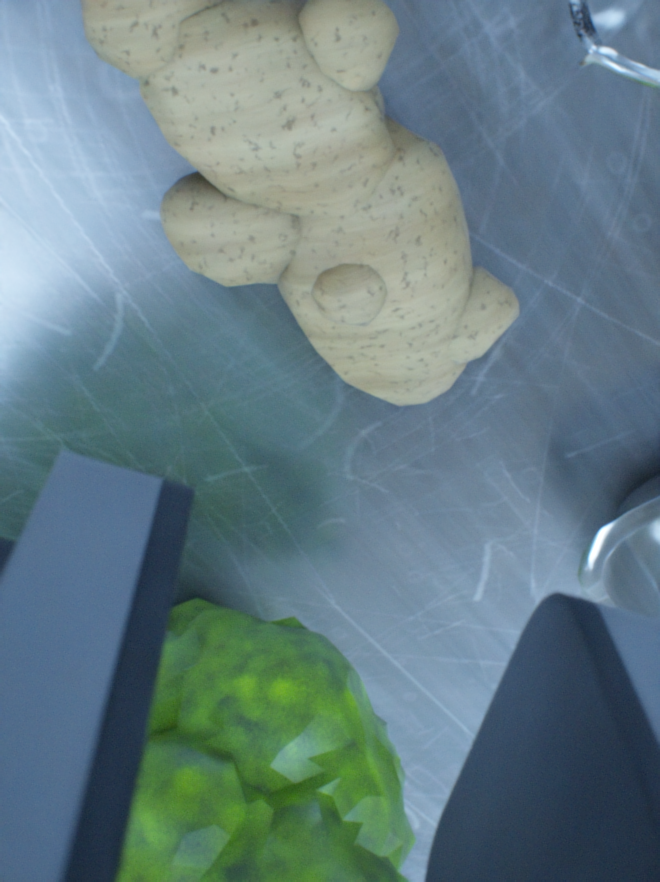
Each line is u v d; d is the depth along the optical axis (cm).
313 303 20.9
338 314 20.6
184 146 19.0
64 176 21.5
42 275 22.7
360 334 21.3
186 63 18.1
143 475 5.9
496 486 27.4
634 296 24.4
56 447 25.4
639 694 5.4
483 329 21.8
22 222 21.9
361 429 25.9
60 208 21.8
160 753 22.6
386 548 28.3
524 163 22.3
